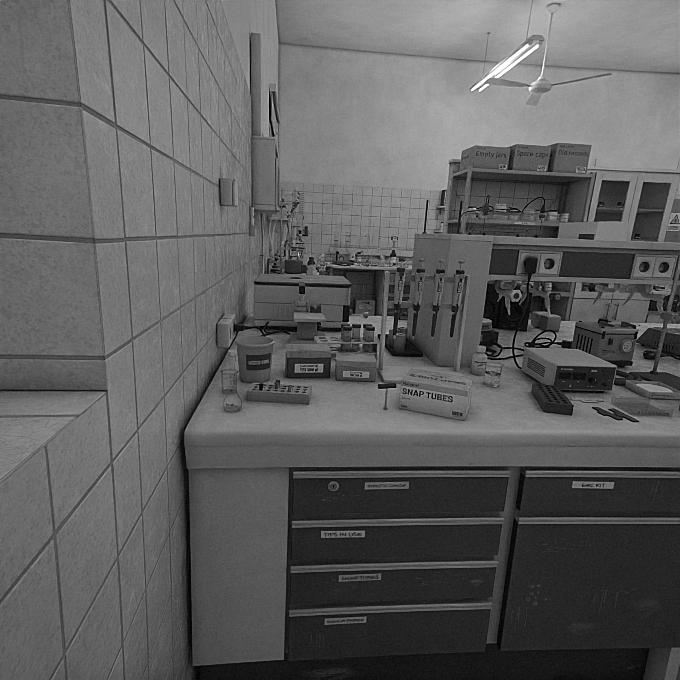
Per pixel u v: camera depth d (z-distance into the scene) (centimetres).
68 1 49.8
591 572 122.5
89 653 58.2
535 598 122.8
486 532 116.3
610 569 122.9
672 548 123.1
